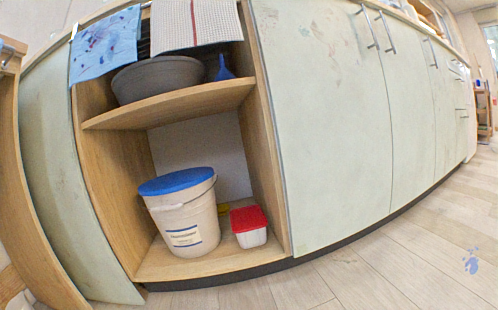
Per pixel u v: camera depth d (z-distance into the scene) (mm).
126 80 371
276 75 372
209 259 495
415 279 307
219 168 914
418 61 459
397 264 397
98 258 351
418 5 756
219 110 767
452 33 1391
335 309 338
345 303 345
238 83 390
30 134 244
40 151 266
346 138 431
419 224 518
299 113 396
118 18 230
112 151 479
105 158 433
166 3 247
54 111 266
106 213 384
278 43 360
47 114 259
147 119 528
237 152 919
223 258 494
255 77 396
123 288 379
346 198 462
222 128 885
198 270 447
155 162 845
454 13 1281
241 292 470
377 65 419
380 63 421
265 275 531
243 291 474
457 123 600
